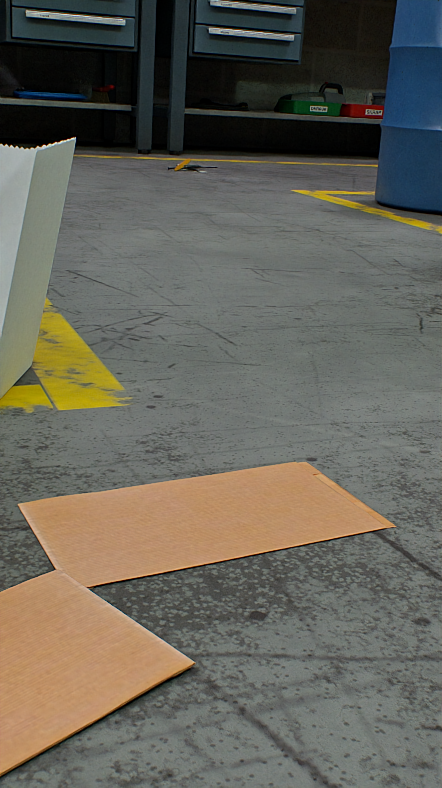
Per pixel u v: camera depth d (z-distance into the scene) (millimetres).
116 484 658
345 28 4559
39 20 3381
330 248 1731
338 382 925
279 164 3648
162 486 655
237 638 483
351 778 389
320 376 941
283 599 523
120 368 924
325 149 4738
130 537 579
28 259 768
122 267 1425
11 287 736
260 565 559
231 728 415
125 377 897
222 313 1177
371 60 4671
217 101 4356
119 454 711
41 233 789
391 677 459
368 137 4810
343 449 751
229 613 505
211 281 1366
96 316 1120
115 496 636
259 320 1153
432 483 695
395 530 616
